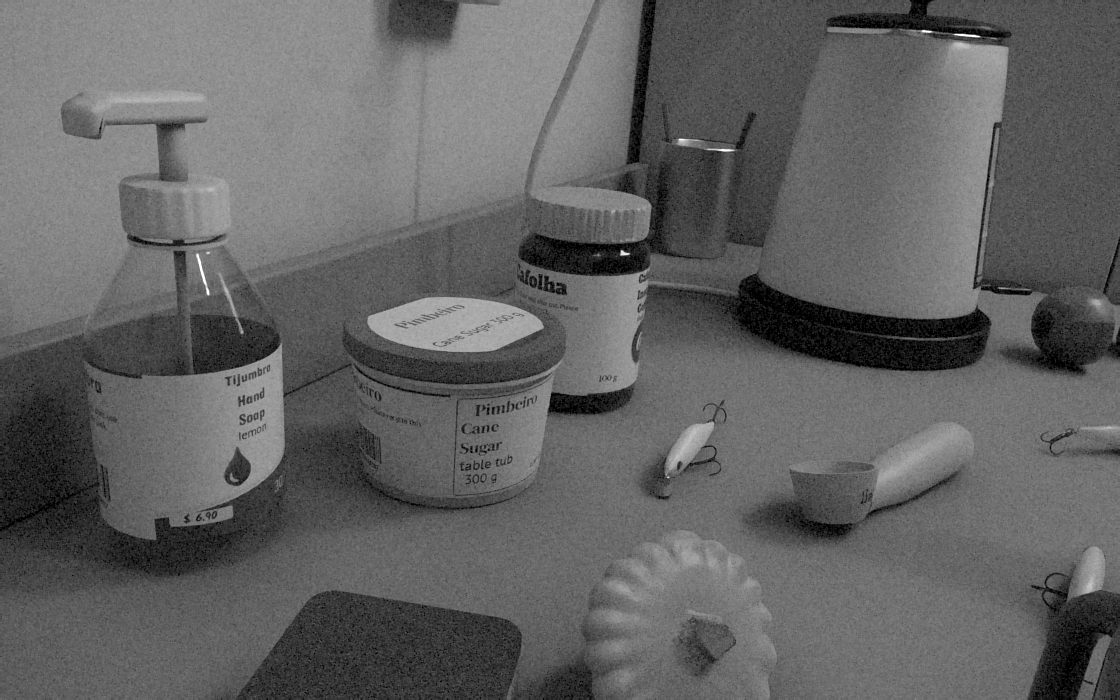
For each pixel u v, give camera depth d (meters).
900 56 0.551
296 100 0.481
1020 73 0.801
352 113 0.527
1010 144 0.820
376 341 0.364
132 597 0.309
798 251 0.619
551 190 0.490
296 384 0.485
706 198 0.835
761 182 0.922
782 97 0.890
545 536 0.366
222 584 0.320
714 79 0.912
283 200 0.489
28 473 0.345
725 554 0.276
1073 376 0.612
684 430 0.435
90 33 0.363
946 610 0.339
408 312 0.402
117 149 0.386
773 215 0.657
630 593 0.256
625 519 0.384
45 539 0.338
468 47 0.630
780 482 0.428
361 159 0.545
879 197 0.579
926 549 0.380
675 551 0.268
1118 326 0.743
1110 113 0.782
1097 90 0.781
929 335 0.603
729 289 0.760
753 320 0.647
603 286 0.461
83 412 0.362
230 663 0.282
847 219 0.591
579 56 0.535
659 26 0.920
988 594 0.351
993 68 0.568
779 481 0.429
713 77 0.912
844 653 0.310
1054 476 0.458
